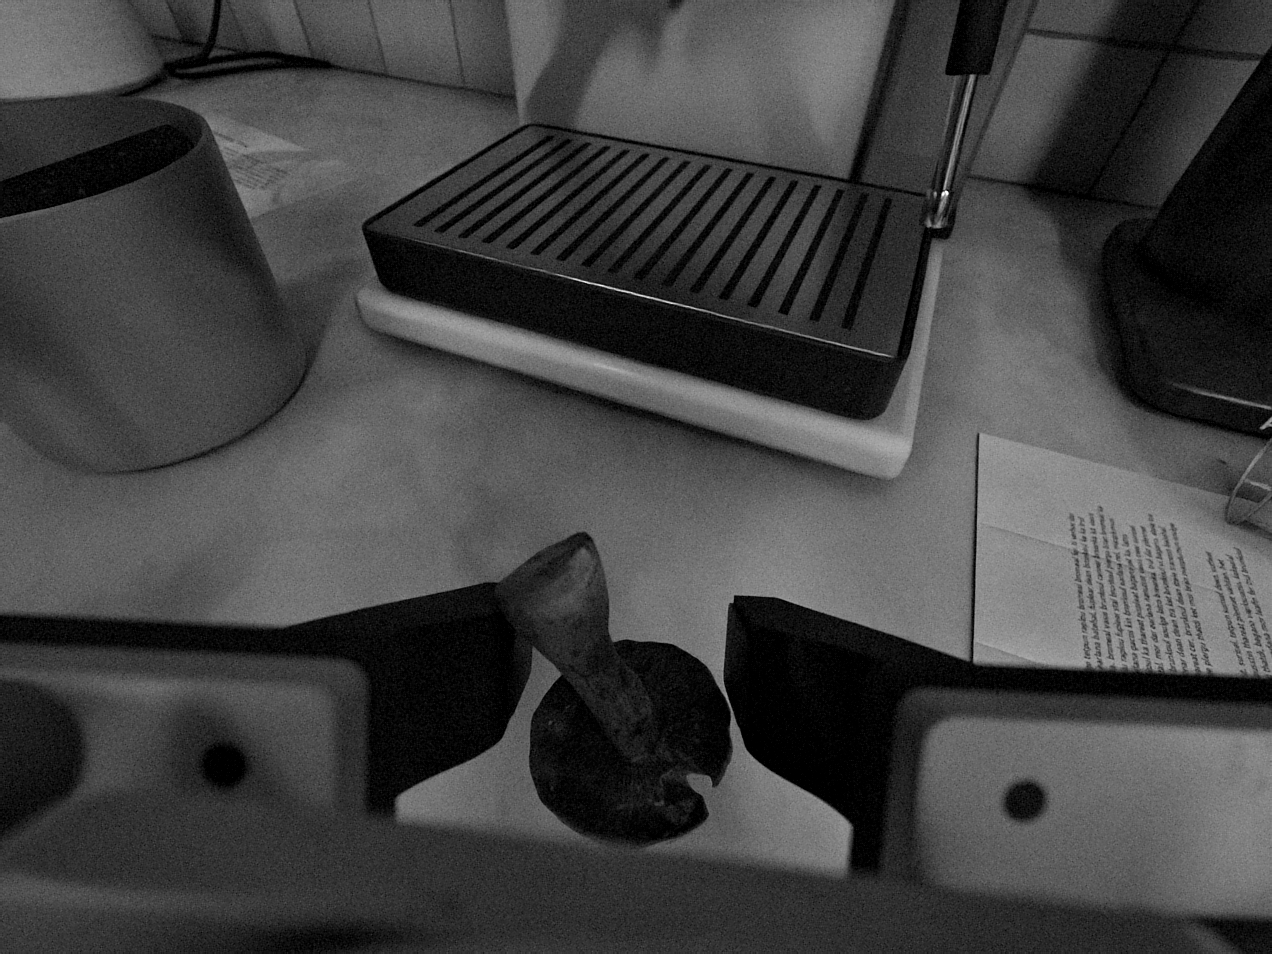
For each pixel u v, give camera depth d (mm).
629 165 332
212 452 270
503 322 281
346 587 226
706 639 215
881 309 241
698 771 110
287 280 369
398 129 547
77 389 224
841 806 82
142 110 260
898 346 225
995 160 495
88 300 207
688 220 289
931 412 302
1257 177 300
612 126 362
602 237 276
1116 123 451
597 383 275
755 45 306
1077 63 437
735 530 249
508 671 95
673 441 283
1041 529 252
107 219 198
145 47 590
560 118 371
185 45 714
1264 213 301
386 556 236
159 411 243
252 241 261
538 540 243
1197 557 244
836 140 321
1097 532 252
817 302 242
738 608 109
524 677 106
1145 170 463
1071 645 216
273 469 265
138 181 202
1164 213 355
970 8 198
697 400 260
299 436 279
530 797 179
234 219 246
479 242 269
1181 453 287
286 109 575
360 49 644
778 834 175
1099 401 312
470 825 174
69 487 255
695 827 101
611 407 298
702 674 117
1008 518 255
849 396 234
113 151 241
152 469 263
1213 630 222
